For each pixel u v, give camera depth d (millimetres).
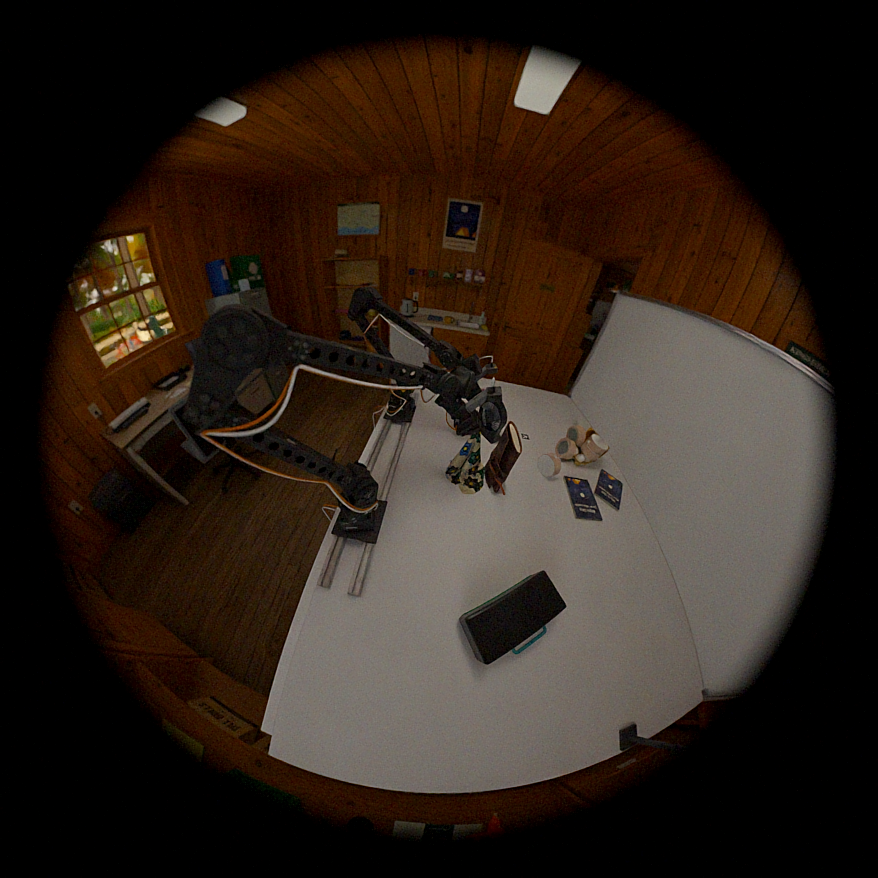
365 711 250
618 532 630
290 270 2190
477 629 358
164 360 1091
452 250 2000
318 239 1934
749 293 339
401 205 1686
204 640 570
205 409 150
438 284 2309
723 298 491
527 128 576
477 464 754
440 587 482
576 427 850
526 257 1753
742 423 328
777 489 194
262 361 189
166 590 648
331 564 460
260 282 1839
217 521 1102
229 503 1227
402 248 2033
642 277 1037
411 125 685
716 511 386
